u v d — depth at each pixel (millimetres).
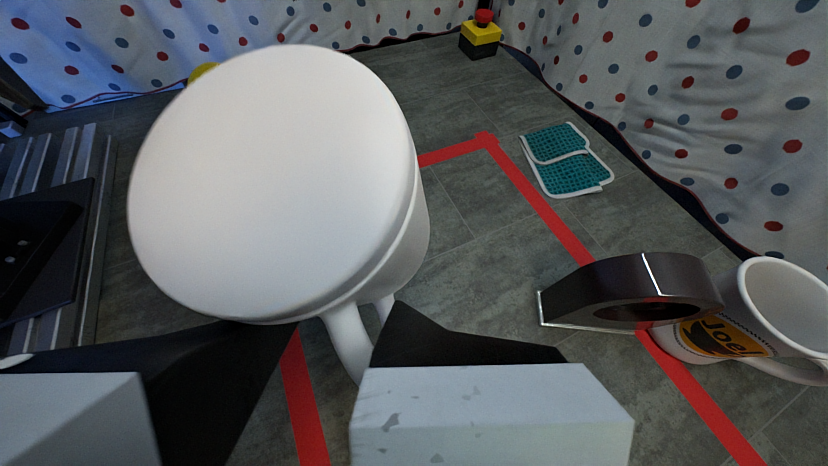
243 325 72
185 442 52
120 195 398
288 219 63
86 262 328
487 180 437
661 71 415
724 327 247
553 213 408
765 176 347
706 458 265
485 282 350
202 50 518
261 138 69
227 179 67
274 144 68
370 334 313
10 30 400
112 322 310
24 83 80
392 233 68
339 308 76
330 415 273
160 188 70
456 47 642
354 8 566
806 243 337
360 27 598
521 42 626
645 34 407
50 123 469
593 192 425
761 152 349
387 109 71
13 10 391
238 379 68
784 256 362
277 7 509
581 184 425
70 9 397
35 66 435
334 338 77
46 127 464
